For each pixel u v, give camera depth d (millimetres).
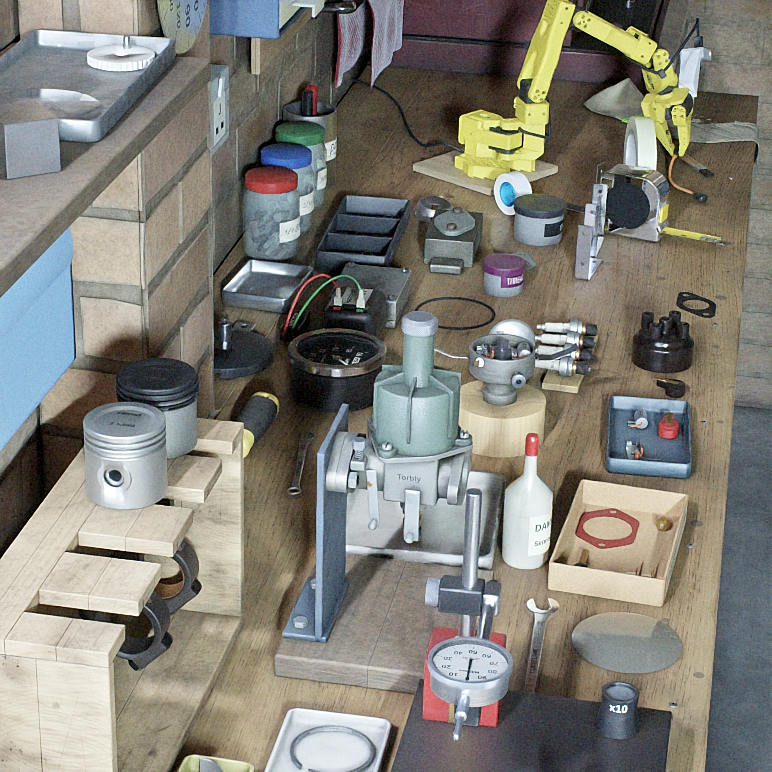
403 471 1617
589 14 2717
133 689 1621
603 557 1852
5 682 1363
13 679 1361
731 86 3966
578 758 1495
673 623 1756
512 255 2447
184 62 1672
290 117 2718
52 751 1380
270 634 1723
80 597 1404
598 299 2423
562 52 3249
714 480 2003
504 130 2779
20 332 1445
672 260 2547
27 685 1360
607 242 2599
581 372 2191
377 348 2154
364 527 1892
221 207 2493
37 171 1406
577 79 3263
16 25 1750
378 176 2811
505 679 1343
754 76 3949
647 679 1675
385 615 1715
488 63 3281
